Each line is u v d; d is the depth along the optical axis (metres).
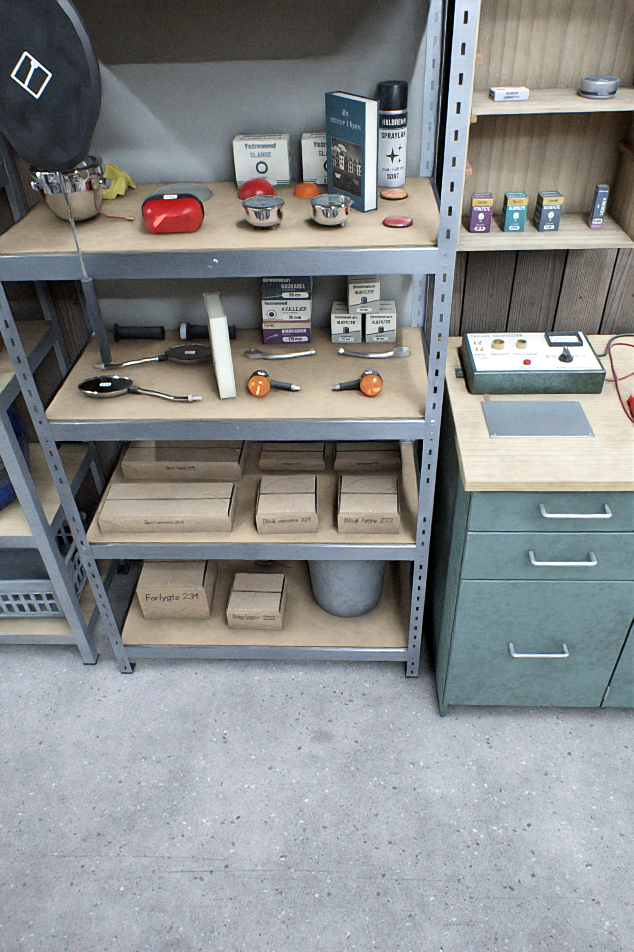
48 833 1.744
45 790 1.832
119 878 1.655
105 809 1.787
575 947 1.513
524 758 1.855
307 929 1.558
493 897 1.595
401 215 1.366
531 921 1.555
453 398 1.605
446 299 1.314
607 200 1.624
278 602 2.026
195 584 2.012
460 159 1.158
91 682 2.091
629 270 1.734
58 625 2.090
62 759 1.899
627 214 1.527
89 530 1.811
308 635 2.040
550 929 1.541
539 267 1.740
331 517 1.818
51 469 1.618
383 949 1.522
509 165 1.585
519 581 1.573
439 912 1.575
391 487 1.789
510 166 1.587
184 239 1.323
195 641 2.037
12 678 2.113
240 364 1.704
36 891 1.639
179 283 1.794
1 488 1.845
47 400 2.052
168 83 1.507
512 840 1.692
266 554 1.767
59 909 1.607
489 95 1.423
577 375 1.569
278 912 1.587
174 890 1.631
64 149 1.150
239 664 2.124
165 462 1.937
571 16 1.404
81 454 2.077
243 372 1.673
